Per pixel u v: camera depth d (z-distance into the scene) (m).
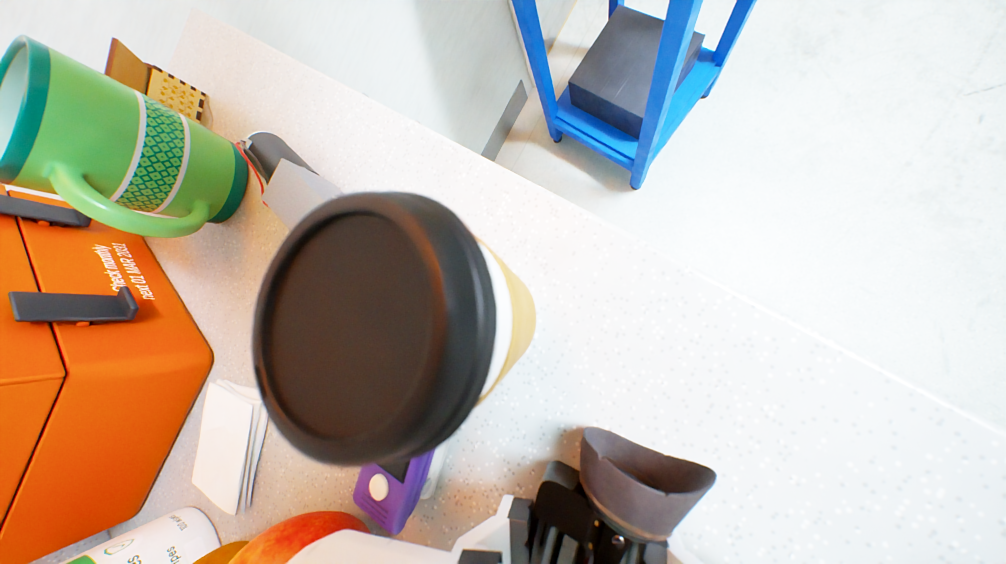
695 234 0.908
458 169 0.182
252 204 0.256
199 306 0.271
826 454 0.109
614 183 1.011
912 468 0.101
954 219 0.712
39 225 0.255
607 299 0.142
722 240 0.880
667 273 0.134
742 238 0.863
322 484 0.196
